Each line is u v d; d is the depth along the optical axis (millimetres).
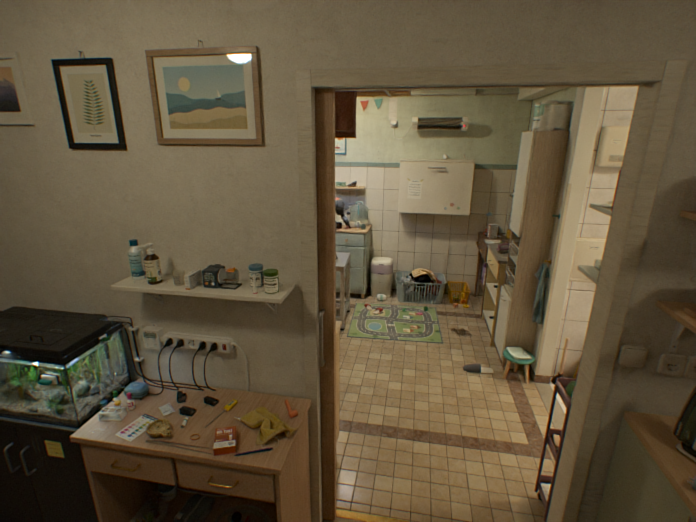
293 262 1557
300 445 1645
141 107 1481
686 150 1204
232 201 1527
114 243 1684
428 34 1237
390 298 4768
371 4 1241
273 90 1374
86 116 1526
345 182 4751
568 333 3081
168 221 1604
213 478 1438
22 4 1446
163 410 1631
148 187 1575
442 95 4274
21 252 1790
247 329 1691
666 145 1199
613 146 2594
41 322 1678
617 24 1142
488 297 4125
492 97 4192
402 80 1279
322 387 1757
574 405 1618
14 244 1784
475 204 4551
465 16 1205
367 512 2039
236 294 1464
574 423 1607
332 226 1525
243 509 1897
